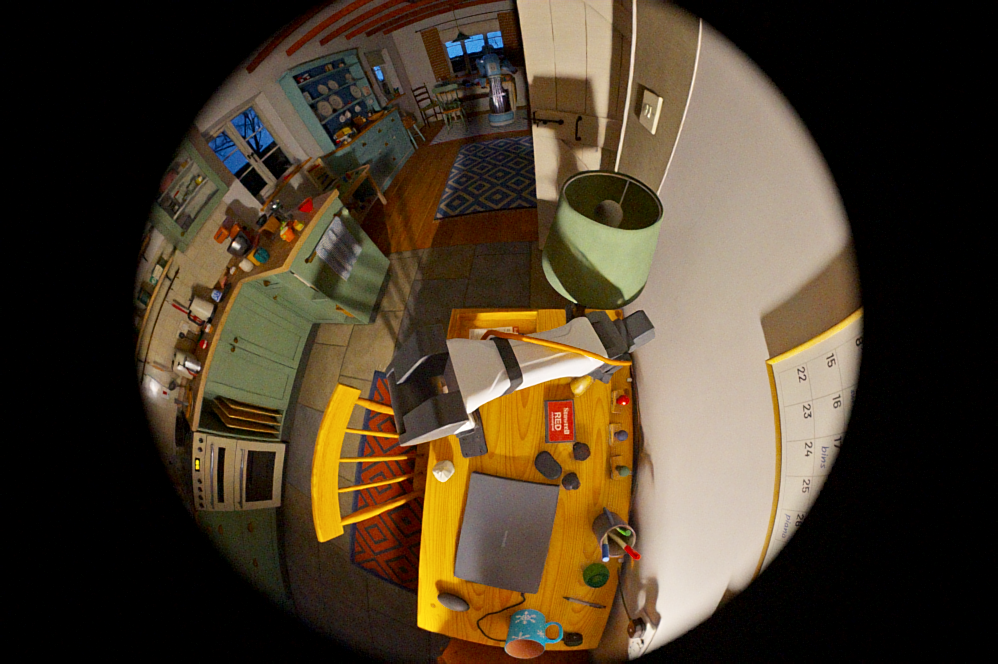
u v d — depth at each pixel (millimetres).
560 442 498
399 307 1716
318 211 1009
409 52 2545
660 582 190
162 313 539
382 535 978
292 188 1670
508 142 2751
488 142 2857
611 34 340
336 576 805
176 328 674
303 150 1651
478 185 2284
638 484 420
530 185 2133
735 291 206
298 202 1793
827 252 63
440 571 386
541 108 762
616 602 277
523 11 370
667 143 297
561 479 468
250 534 633
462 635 265
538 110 764
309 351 1699
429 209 2244
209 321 874
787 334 122
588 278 311
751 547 76
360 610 658
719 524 146
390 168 2738
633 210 330
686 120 221
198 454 517
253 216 1307
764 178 121
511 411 566
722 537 129
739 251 191
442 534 439
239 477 767
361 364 1552
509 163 2426
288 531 969
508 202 2050
